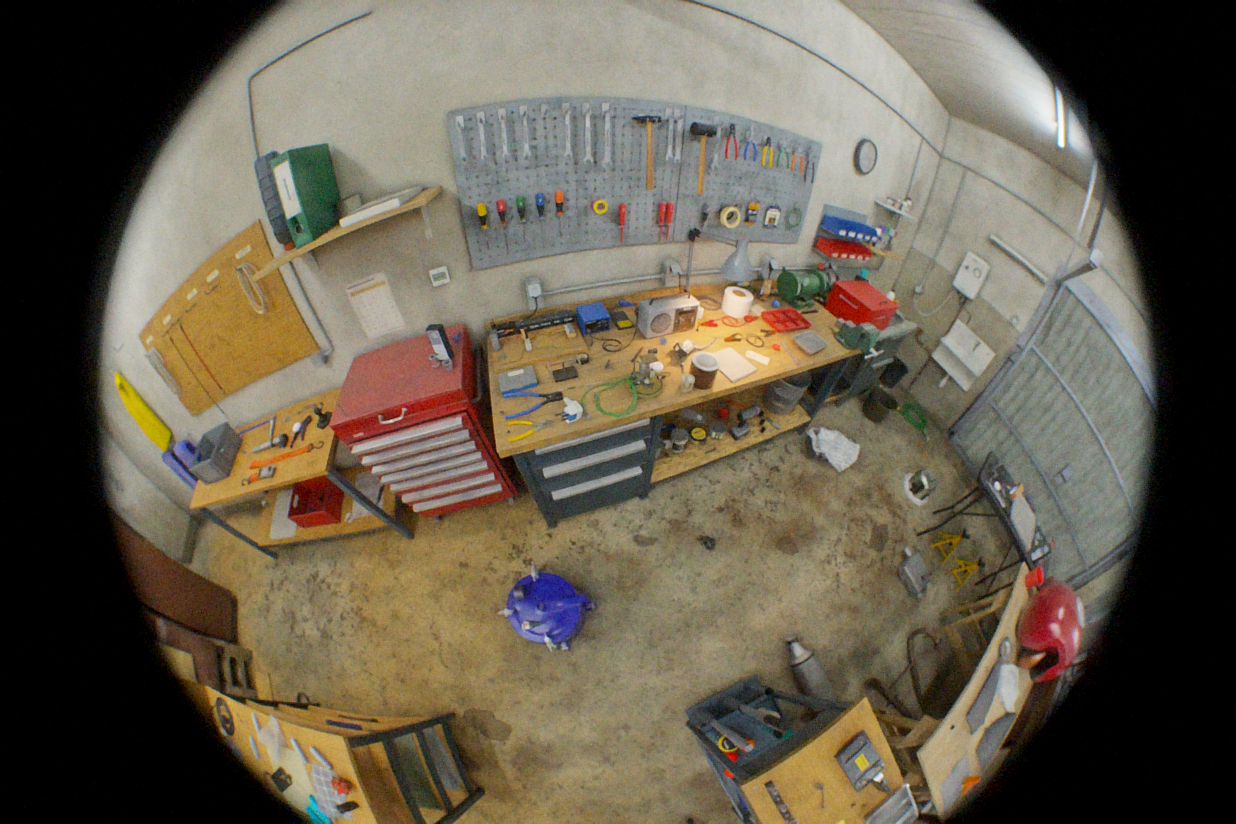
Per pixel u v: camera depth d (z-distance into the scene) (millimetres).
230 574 834
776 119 1005
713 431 1846
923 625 1063
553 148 896
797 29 603
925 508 1652
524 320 1353
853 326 1406
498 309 1320
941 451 2018
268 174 320
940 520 1560
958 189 1279
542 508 1448
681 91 846
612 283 1432
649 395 1114
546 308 1406
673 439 1735
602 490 1487
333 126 464
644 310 1298
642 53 689
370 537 1449
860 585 1355
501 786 612
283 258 503
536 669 1114
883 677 915
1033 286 915
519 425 1027
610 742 869
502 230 1062
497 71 607
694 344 1267
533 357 1241
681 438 1736
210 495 592
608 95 802
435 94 582
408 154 699
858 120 1029
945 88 613
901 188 1487
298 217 467
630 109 859
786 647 1176
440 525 1589
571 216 1128
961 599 1085
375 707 745
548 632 971
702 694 1045
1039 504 992
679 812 557
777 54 727
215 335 576
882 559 1446
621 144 962
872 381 2312
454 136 722
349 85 385
